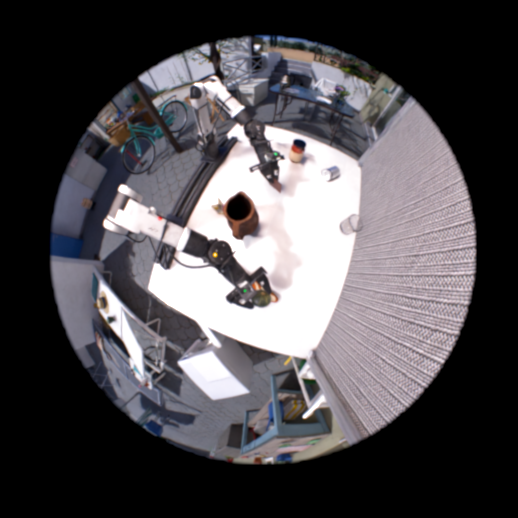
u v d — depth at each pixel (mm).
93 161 949
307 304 536
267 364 1172
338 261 560
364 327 312
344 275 552
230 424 949
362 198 576
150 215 188
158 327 1173
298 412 721
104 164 1623
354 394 175
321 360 418
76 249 1117
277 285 545
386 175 379
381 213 404
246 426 726
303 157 630
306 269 554
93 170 1092
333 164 630
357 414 108
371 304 330
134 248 1316
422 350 87
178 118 1684
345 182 615
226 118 1569
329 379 306
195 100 227
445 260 107
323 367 379
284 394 864
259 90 1402
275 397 788
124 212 149
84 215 1286
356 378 214
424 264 173
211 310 528
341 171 625
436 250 139
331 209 591
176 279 542
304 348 508
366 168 561
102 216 1384
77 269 659
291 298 539
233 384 724
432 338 78
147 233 191
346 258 562
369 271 402
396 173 311
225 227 573
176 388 1053
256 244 565
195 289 538
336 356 356
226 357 856
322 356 429
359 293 414
